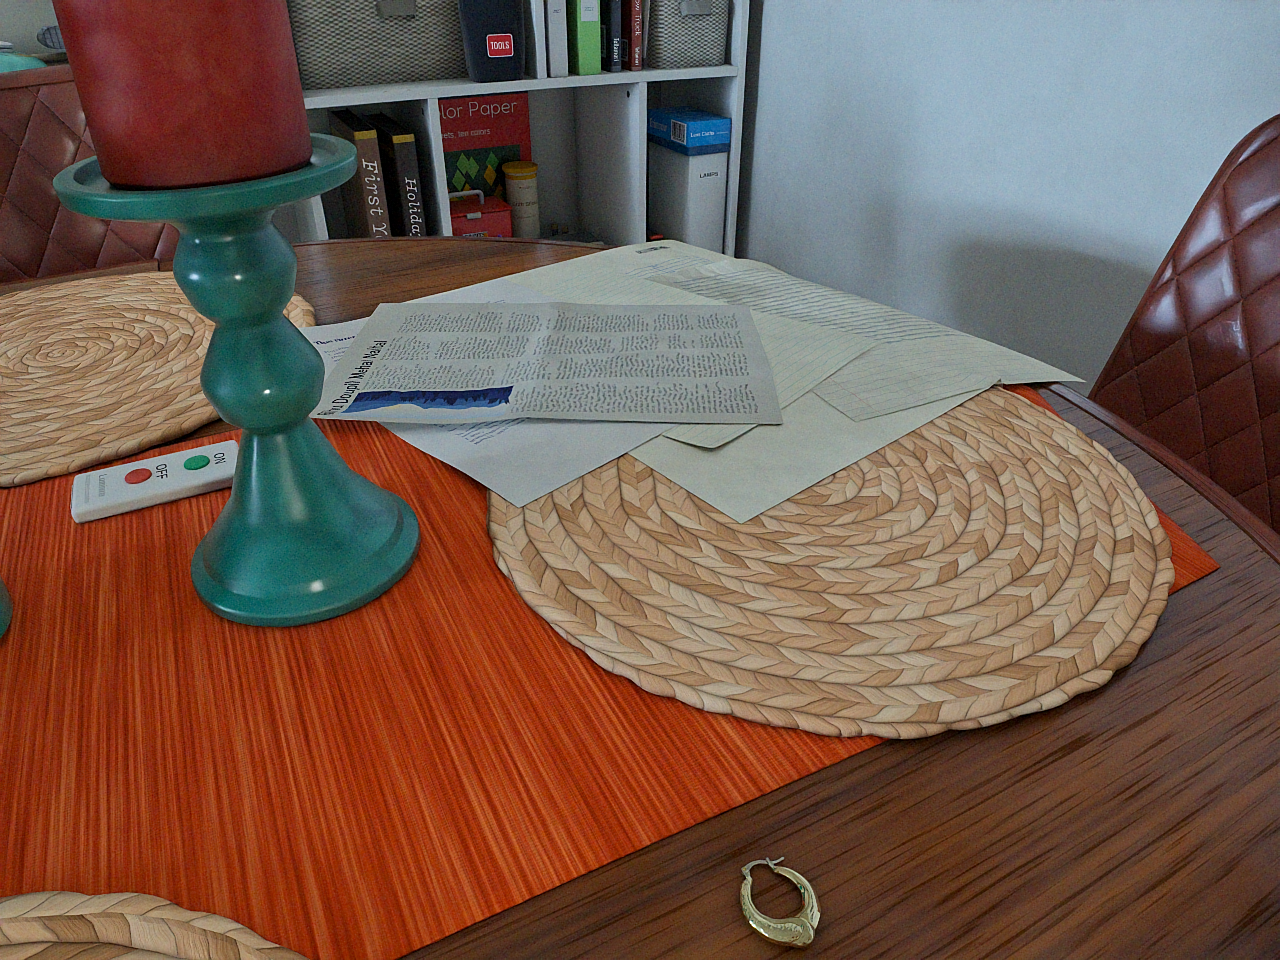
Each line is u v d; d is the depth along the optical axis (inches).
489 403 20.88
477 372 22.53
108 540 16.39
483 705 12.98
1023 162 44.37
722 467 18.19
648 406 20.29
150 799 11.45
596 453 18.62
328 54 51.35
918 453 18.76
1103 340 42.87
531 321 25.47
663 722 12.71
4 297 26.98
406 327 25.12
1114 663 13.37
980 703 12.66
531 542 15.98
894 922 10.13
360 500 15.22
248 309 12.58
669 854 10.91
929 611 14.40
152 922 9.68
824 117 57.32
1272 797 11.53
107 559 15.89
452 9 53.35
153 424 19.74
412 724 12.65
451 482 18.21
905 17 48.80
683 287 28.13
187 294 12.45
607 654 13.51
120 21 9.76
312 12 49.86
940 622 14.17
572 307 26.42
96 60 10.08
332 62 51.67
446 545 16.35
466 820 11.25
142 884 10.38
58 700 12.92
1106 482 17.81
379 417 20.11
